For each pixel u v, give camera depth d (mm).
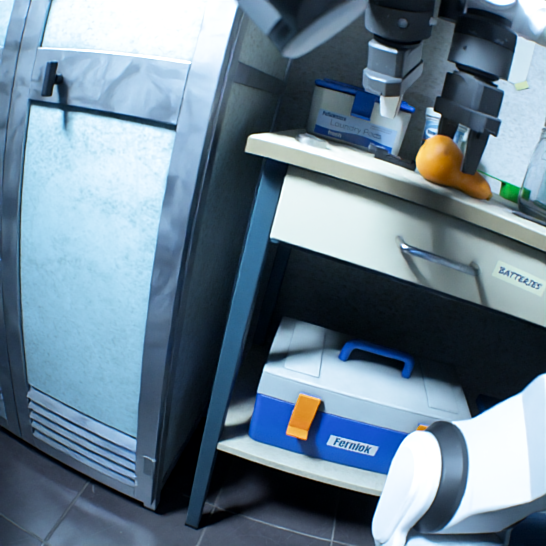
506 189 767
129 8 480
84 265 632
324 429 704
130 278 620
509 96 779
